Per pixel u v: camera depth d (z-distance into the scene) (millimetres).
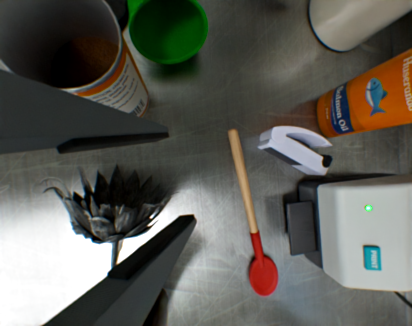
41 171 205
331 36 268
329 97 258
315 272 288
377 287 198
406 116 180
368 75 206
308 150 240
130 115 52
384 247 194
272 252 270
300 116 278
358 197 197
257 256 253
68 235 211
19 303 201
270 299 271
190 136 241
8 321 199
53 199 207
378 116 201
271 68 267
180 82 237
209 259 249
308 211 242
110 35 160
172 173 237
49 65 156
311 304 287
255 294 265
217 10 247
